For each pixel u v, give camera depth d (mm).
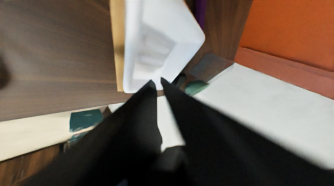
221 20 113
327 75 249
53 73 72
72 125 1257
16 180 1455
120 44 53
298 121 304
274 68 311
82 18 53
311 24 251
